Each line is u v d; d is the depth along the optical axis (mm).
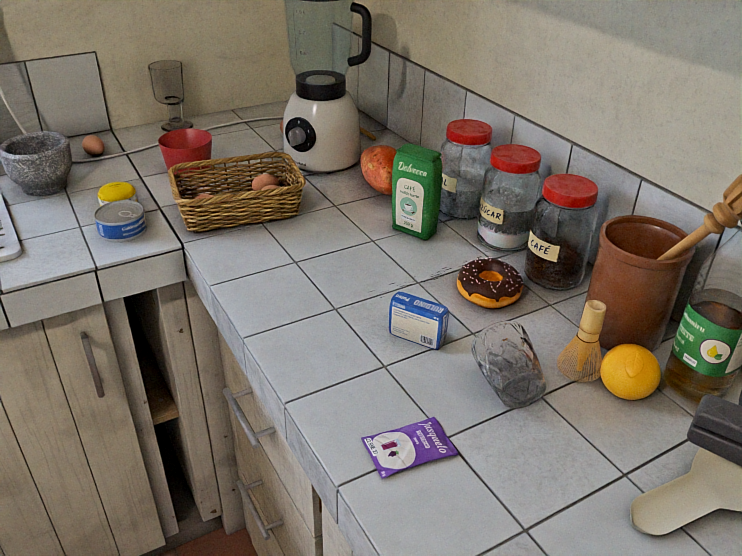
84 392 1246
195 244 1165
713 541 698
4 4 1351
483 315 1017
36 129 1494
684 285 981
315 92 1334
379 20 1546
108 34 1482
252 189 1327
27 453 1250
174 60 1584
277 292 1053
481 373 909
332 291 1059
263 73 1713
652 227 951
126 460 1382
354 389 878
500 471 771
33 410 1210
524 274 1113
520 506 731
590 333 866
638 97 978
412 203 1162
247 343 949
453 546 689
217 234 1197
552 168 1161
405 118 1540
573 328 996
